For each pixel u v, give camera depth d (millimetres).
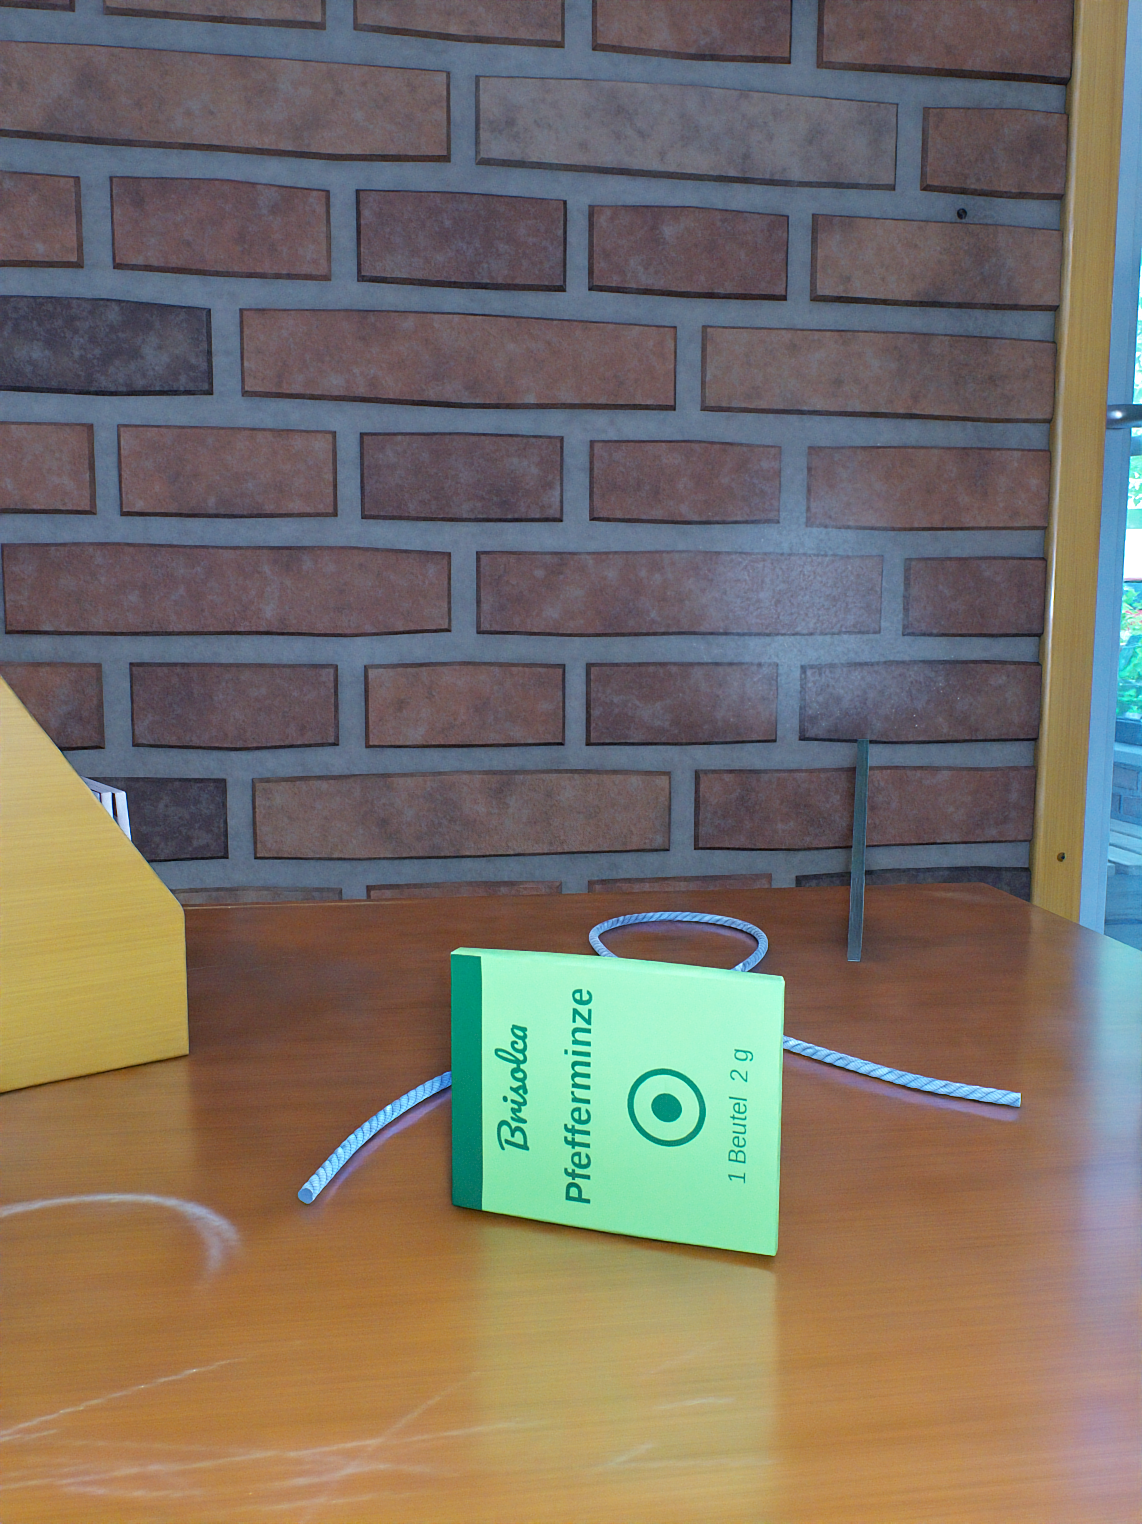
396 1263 274
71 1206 300
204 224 651
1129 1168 323
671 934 565
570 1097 285
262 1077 385
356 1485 203
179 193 647
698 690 720
